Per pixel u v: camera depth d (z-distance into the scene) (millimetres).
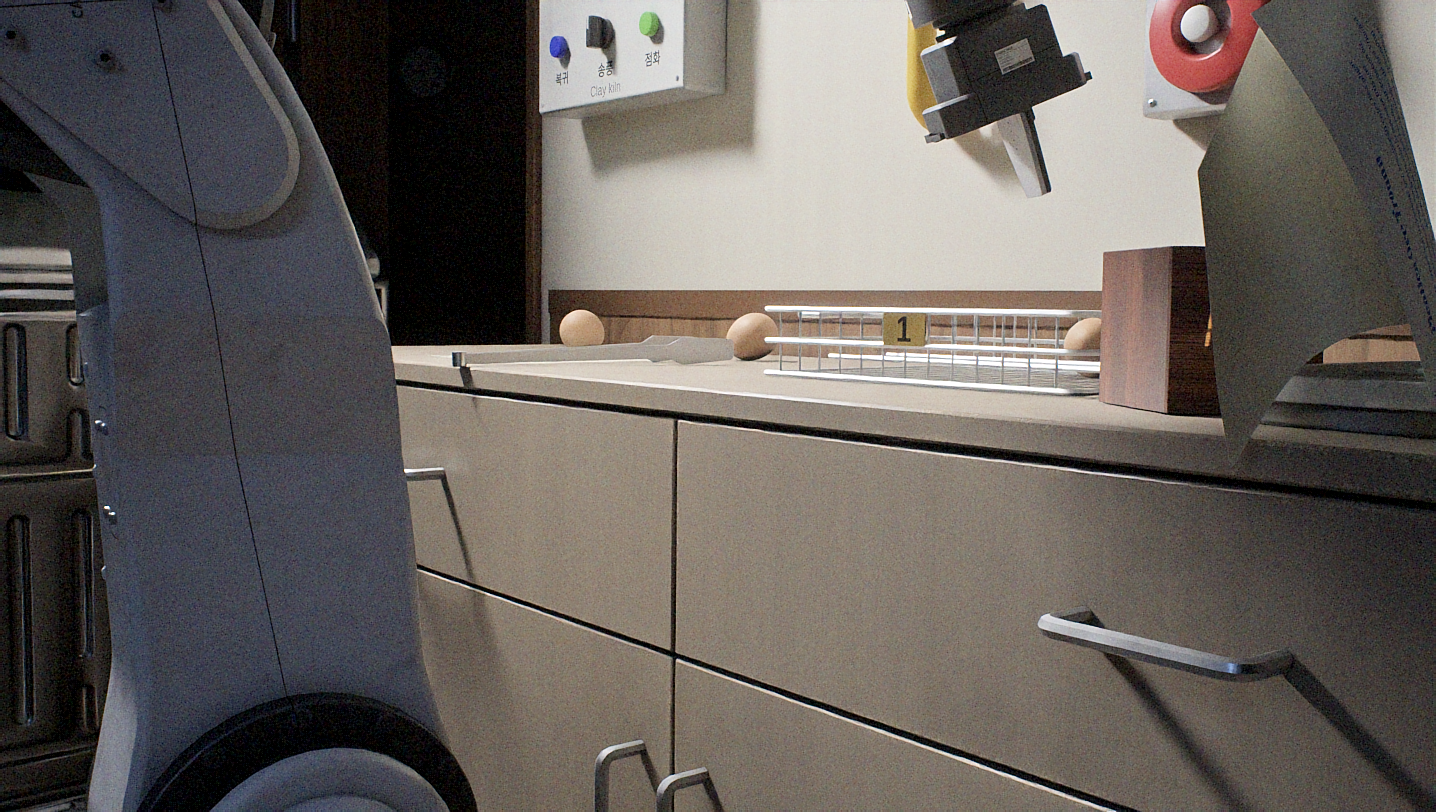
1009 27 938
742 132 1481
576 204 1739
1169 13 1019
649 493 917
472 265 3763
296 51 2425
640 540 927
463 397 1114
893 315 921
